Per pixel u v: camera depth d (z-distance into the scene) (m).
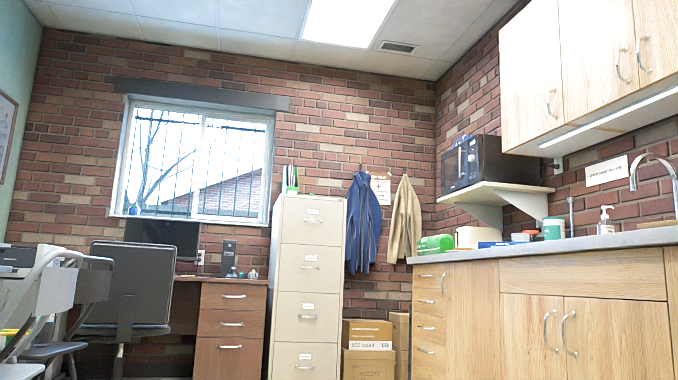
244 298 3.011
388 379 3.441
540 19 2.305
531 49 2.358
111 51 3.817
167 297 2.539
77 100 3.698
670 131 1.926
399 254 3.980
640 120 1.984
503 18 3.305
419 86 4.351
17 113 3.444
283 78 4.086
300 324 3.115
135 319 2.468
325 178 4.007
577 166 2.447
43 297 1.170
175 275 3.150
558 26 2.164
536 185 2.653
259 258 3.761
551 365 1.629
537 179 2.661
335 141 4.080
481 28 3.480
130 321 2.439
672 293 1.205
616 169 2.180
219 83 3.957
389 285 3.944
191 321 3.405
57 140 3.606
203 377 2.878
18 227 3.440
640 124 2.030
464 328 2.251
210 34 3.746
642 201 2.039
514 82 2.484
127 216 3.430
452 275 2.422
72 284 1.398
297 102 4.072
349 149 4.093
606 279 1.422
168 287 2.545
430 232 4.109
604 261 1.435
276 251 3.184
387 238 4.024
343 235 3.288
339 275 3.230
